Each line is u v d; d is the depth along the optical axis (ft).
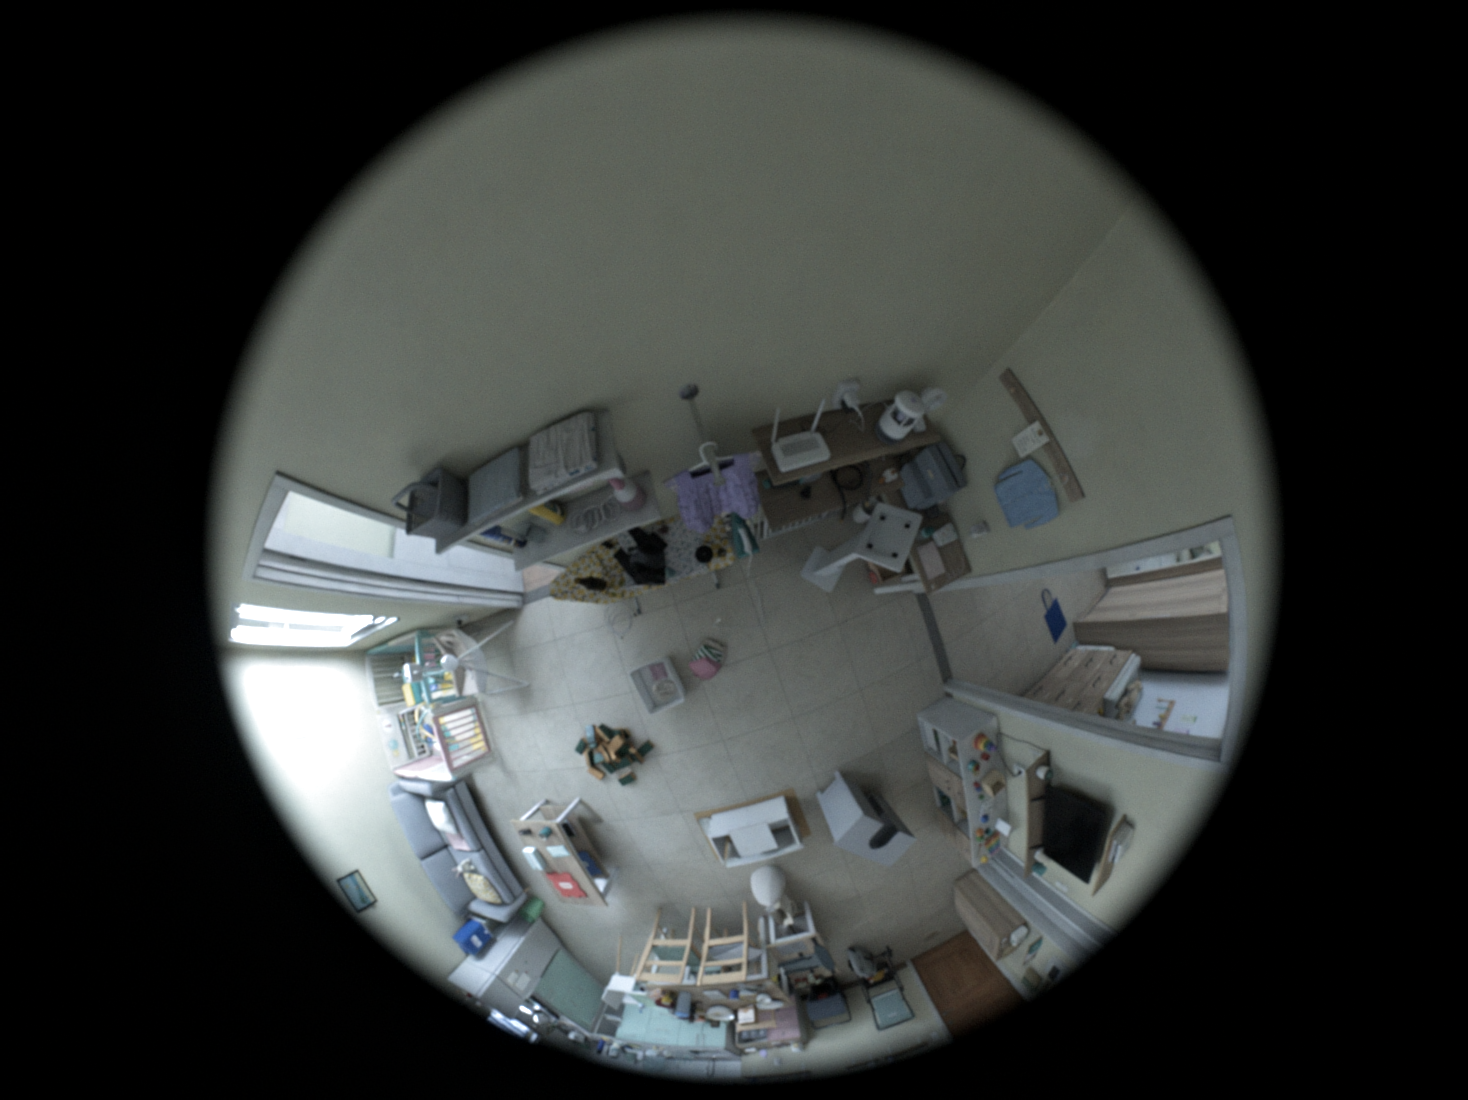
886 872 4.942
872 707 6.363
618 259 0.995
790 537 7.410
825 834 5.466
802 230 1.070
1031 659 6.438
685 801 5.774
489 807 5.253
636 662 6.670
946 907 4.125
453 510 1.673
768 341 1.932
